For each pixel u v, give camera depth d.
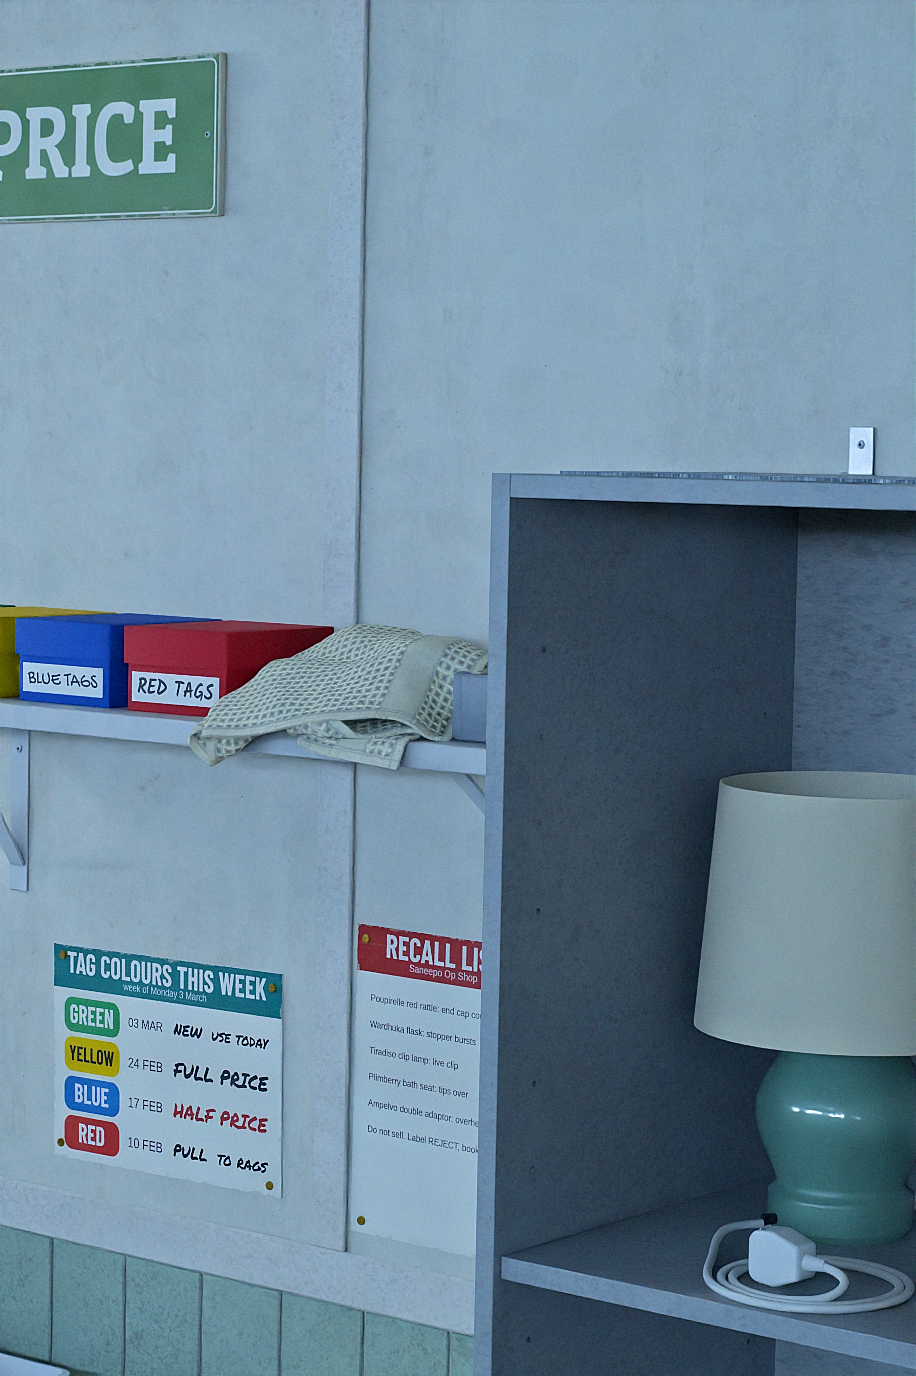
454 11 2.842
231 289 3.018
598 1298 2.326
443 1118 2.904
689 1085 2.562
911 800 2.363
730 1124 2.613
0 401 3.212
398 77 2.884
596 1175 2.469
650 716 2.488
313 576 2.972
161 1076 3.116
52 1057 3.209
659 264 2.722
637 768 2.479
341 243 2.926
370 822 2.944
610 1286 2.319
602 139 2.752
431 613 2.889
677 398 2.717
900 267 2.580
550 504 2.371
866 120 2.593
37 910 3.213
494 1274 2.375
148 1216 3.129
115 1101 3.155
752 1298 2.253
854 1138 2.410
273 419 2.993
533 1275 2.361
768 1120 2.446
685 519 2.509
